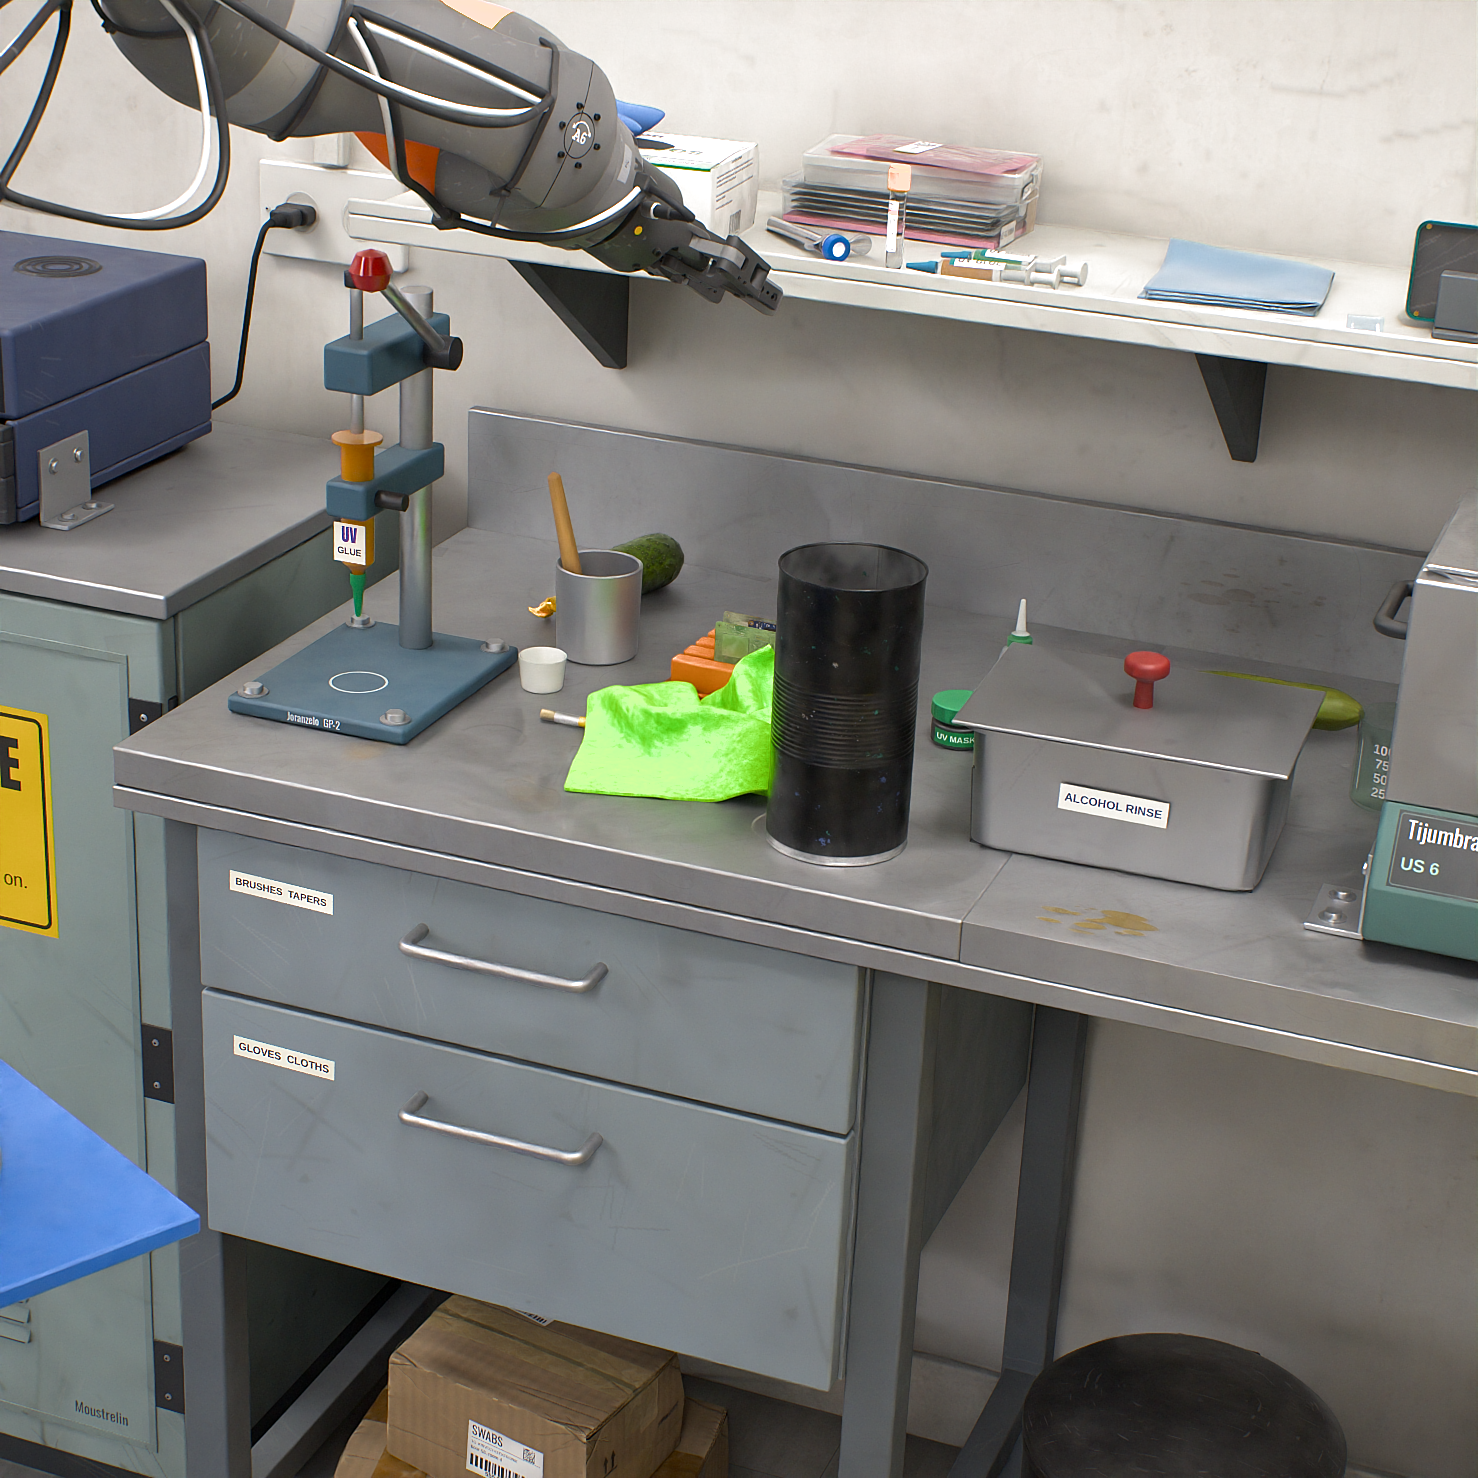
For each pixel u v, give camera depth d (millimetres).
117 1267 2483
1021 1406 2577
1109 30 2275
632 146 1916
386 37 1692
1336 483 2334
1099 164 2315
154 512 2410
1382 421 2303
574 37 2442
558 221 1895
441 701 2171
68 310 2349
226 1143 2197
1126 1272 2662
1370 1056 1814
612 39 2430
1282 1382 2255
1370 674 2342
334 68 1560
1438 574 1796
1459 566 1789
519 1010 2054
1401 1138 2514
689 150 2228
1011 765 1964
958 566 2442
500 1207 2122
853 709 1916
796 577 1967
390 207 2251
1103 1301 2682
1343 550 2315
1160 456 2380
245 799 2068
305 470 2537
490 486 2581
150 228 1551
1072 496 2420
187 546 2333
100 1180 1553
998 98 2327
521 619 2384
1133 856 1960
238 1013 2149
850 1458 2118
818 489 2465
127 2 1592
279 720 2152
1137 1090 2592
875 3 2337
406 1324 2659
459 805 2026
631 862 1967
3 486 2311
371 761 2092
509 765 2097
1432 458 2299
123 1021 2385
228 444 2599
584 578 2262
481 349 2576
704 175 2169
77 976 2387
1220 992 1839
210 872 2113
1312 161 2253
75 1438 2574
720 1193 2045
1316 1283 2593
